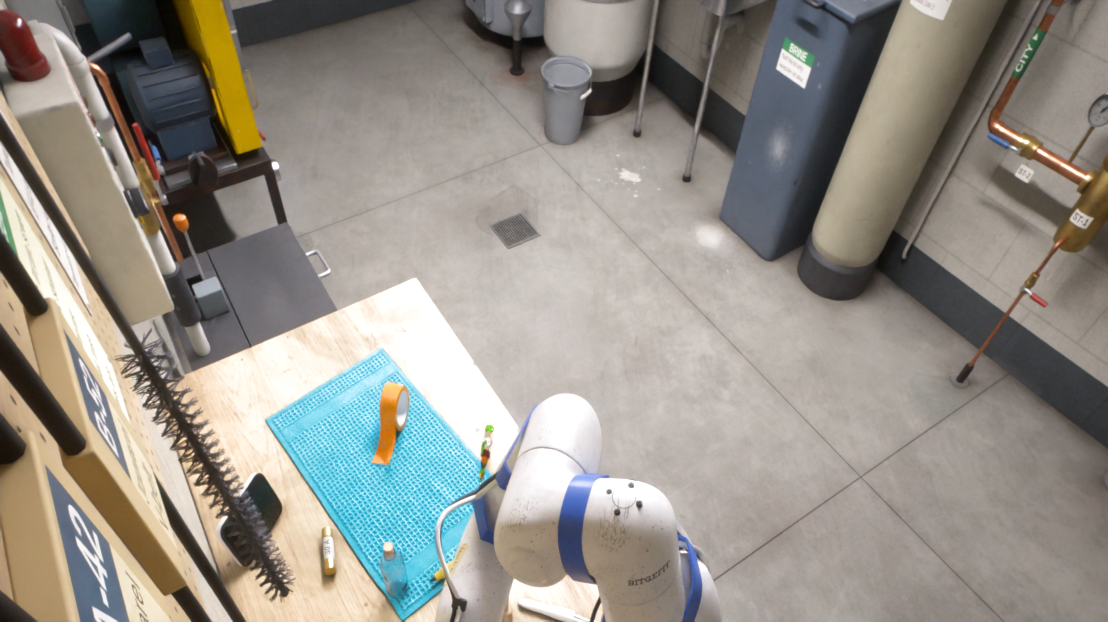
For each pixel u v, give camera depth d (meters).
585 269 2.899
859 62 2.420
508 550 0.513
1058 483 2.351
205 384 1.220
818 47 2.398
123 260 1.094
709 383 2.567
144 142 1.356
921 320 2.772
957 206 2.569
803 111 2.534
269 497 1.046
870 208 2.532
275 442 1.155
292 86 3.618
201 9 2.090
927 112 2.275
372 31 3.955
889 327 2.748
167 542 0.367
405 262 2.896
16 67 0.944
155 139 2.421
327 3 3.908
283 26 3.857
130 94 2.398
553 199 3.156
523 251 2.953
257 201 3.094
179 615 0.549
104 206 1.031
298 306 1.812
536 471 0.517
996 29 2.279
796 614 2.071
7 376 0.255
